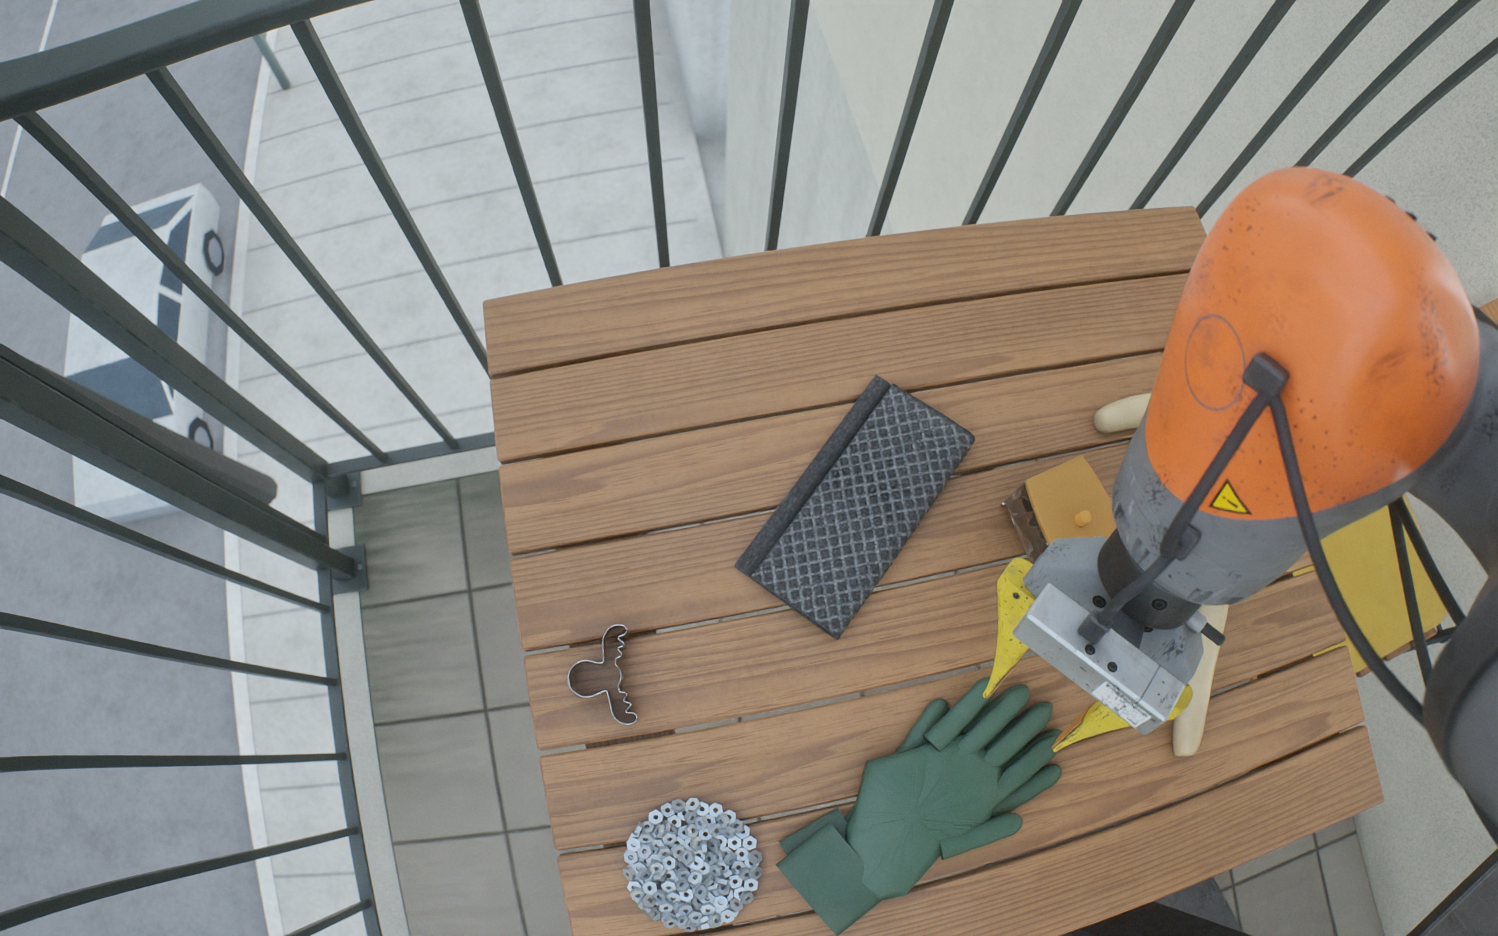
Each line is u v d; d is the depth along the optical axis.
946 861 0.586
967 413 0.696
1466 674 0.189
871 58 3.289
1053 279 0.737
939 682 0.629
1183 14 0.627
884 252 0.743
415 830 1.244
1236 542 0.318
